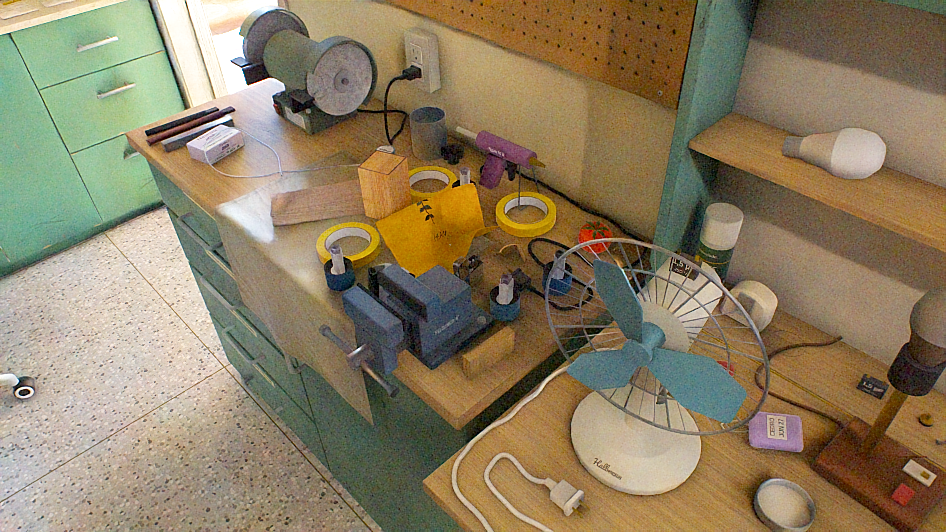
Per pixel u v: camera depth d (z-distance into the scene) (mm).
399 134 1469
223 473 1845
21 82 2214
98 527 1736
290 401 1674
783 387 915
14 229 2409
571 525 775
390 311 875
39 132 2320
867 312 924
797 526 760
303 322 1182
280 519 1737
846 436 828
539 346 986
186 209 1513
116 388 2085
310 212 1244
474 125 1382
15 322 2323
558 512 788
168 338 2241
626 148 1113
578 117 1158
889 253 861
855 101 803
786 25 819
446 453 1043
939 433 852
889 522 760
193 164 1402
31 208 2416
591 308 1042
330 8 1569
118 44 2367
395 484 1338
